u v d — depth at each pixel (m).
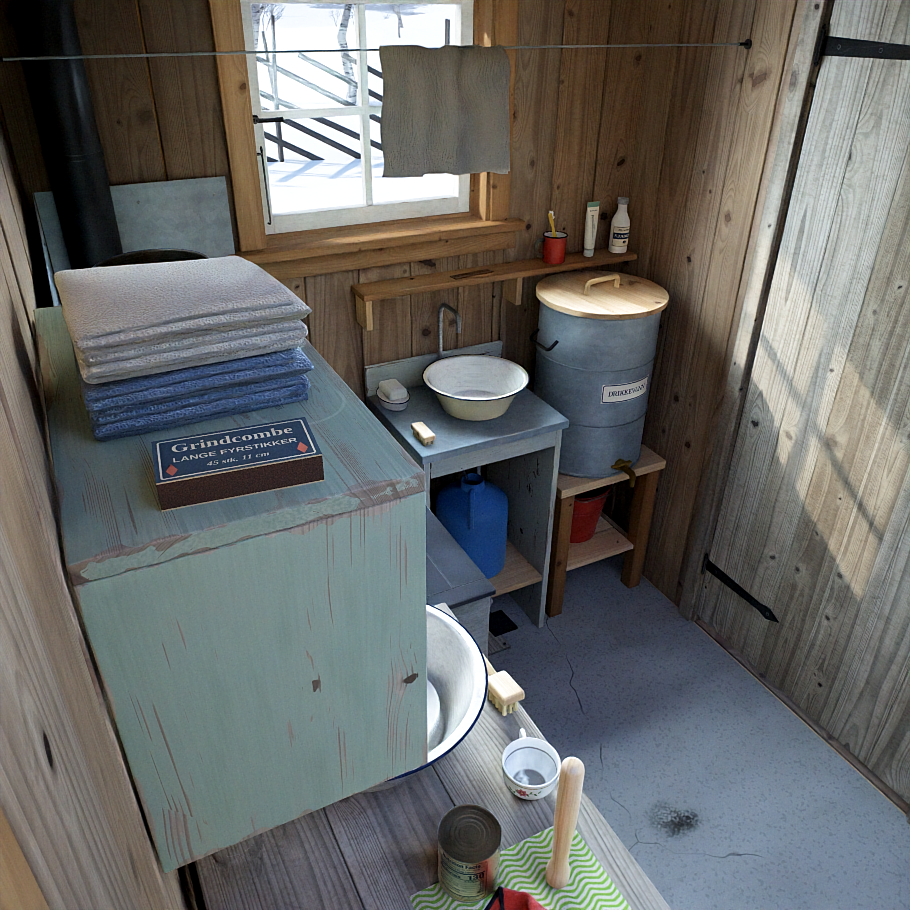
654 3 2.117
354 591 0.627
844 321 1.818
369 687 0.688
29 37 1.414
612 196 2.367
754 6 1.842
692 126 2.102
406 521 0.617
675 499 2.527
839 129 1.718
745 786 2.050
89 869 0.302
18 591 0.304
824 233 1.812
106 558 0.511
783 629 2.221
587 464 2.346
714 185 2.081
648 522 2.598
